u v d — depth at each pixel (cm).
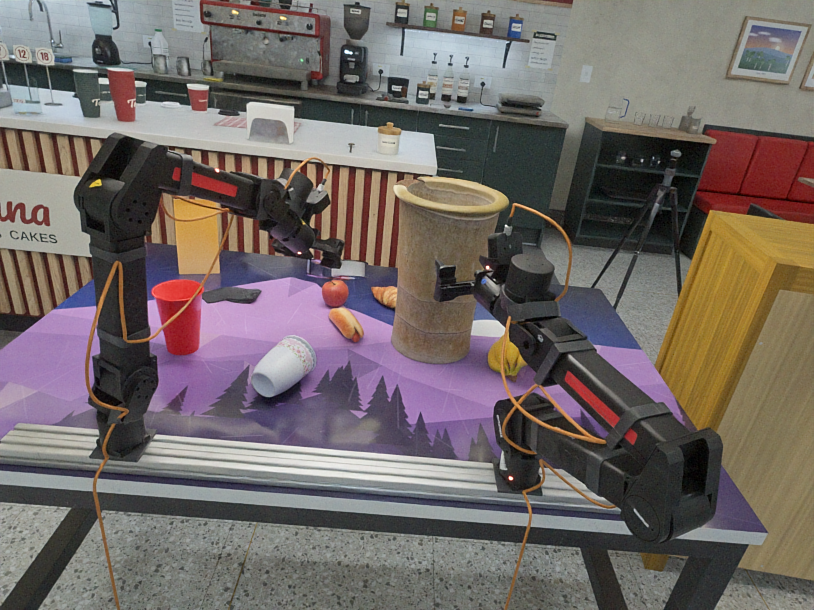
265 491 83.5
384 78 413.1
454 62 408.1
